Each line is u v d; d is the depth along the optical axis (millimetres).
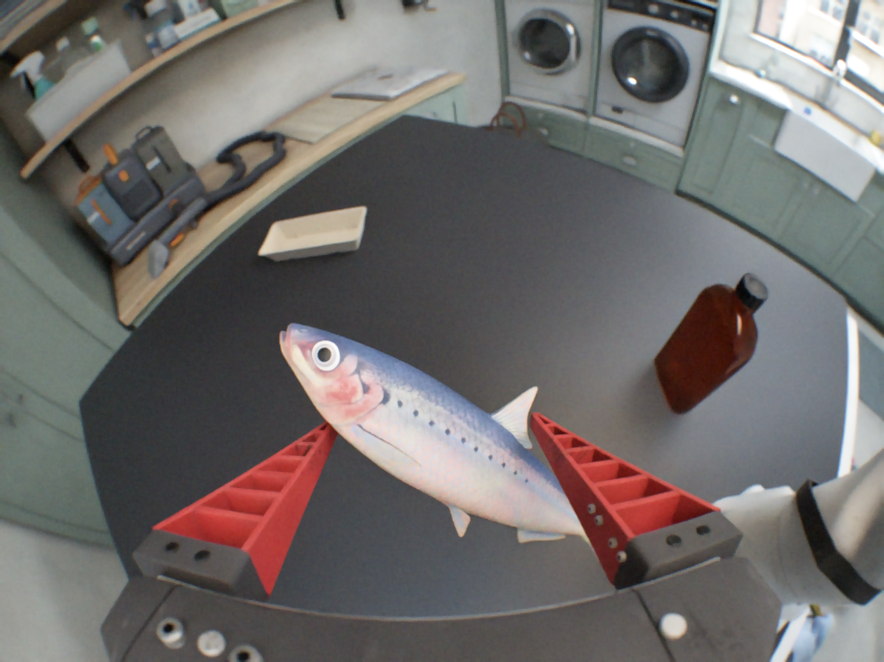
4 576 258
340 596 328
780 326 420
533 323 494
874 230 858
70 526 624
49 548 509
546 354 465
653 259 529
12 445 424
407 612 313
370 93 1040
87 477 675
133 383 545
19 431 444
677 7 960
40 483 517
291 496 104
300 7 896
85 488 673
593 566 313
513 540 345
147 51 606
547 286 526
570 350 463
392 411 145
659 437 378
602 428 399
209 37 596
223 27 605
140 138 723
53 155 533
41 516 517
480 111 2041
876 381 966
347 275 598
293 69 1061
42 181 527
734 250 517
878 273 944
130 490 418
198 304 630
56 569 479
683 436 372
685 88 1285
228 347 552
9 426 413
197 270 697
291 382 496
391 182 743
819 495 152
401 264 593
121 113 665
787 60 963
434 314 526
